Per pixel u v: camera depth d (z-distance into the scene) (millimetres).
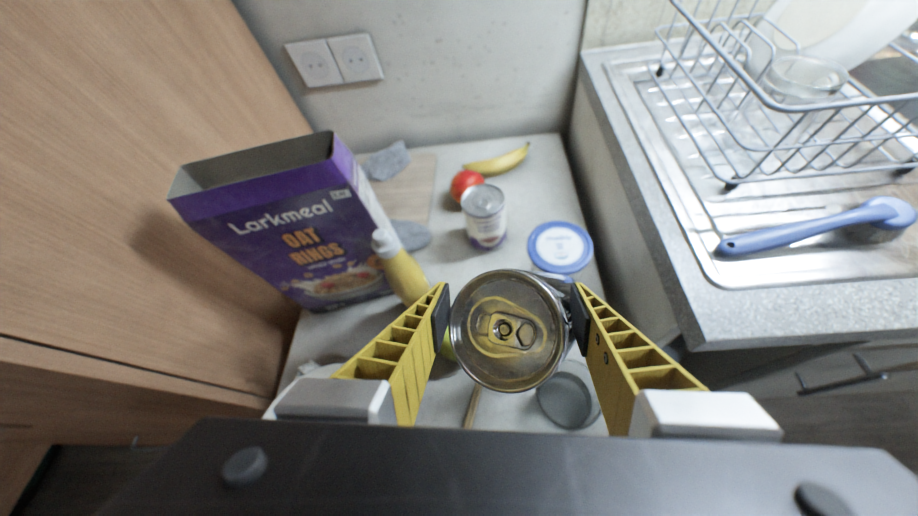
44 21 300
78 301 307
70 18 319
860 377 497
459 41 613
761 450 55
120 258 344
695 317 324
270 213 358
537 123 770
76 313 305
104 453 1179
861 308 310
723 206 398
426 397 468
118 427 661
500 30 600
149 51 392
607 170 538
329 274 475
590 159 626
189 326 412
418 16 576
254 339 517
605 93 548
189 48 445
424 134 785
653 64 577
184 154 425
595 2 560
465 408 454
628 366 99
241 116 529
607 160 534
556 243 460
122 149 354
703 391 79
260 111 574
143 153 375
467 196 536
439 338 134
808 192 393
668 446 56
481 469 53
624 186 473
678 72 559
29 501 1117
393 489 51
